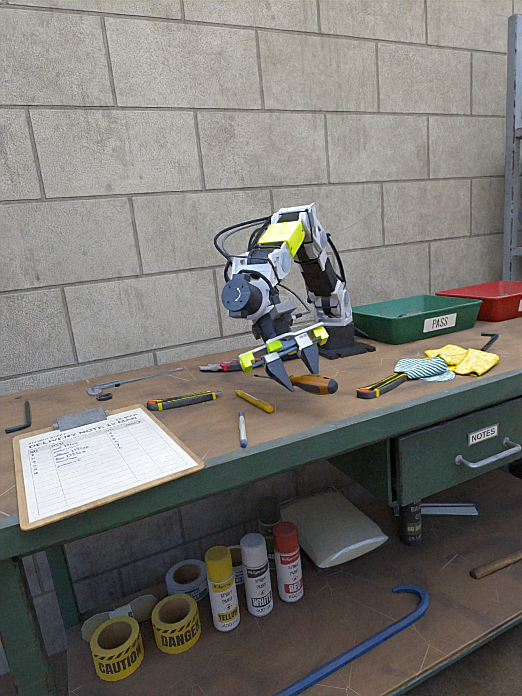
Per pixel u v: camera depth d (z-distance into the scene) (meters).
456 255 1.666
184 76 1.169
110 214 1.154
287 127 1.310
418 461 0.810
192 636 1.048
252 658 1.004
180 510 1.381
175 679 0.972
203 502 1.409
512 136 1.520
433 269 1.632
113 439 0.721
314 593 1.171
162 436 0.713
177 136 1.188
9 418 0.883
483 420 0.864
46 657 0.619
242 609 1.143
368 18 1.355
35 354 1.138
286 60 1.274
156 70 1.139
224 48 1.198
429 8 1.437
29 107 1.041
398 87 1.440
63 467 0.640
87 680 0.989
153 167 1.177
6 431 0.802
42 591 1.249
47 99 1.053
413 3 1.410
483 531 1.337
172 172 1.199
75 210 1.119
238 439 0.684
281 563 1.125
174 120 1.178
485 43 1.553
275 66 1.264
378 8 1.363
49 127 1.065
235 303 0.738
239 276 0.746
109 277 1.179
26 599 0.572
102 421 0.805
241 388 0.923
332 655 0.991
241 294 0.735
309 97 1.321
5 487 0.607
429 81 1.485
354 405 0.771
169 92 1.161
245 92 1.242
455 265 1.673
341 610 1.109
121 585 1.344
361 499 1.681
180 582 1.256
